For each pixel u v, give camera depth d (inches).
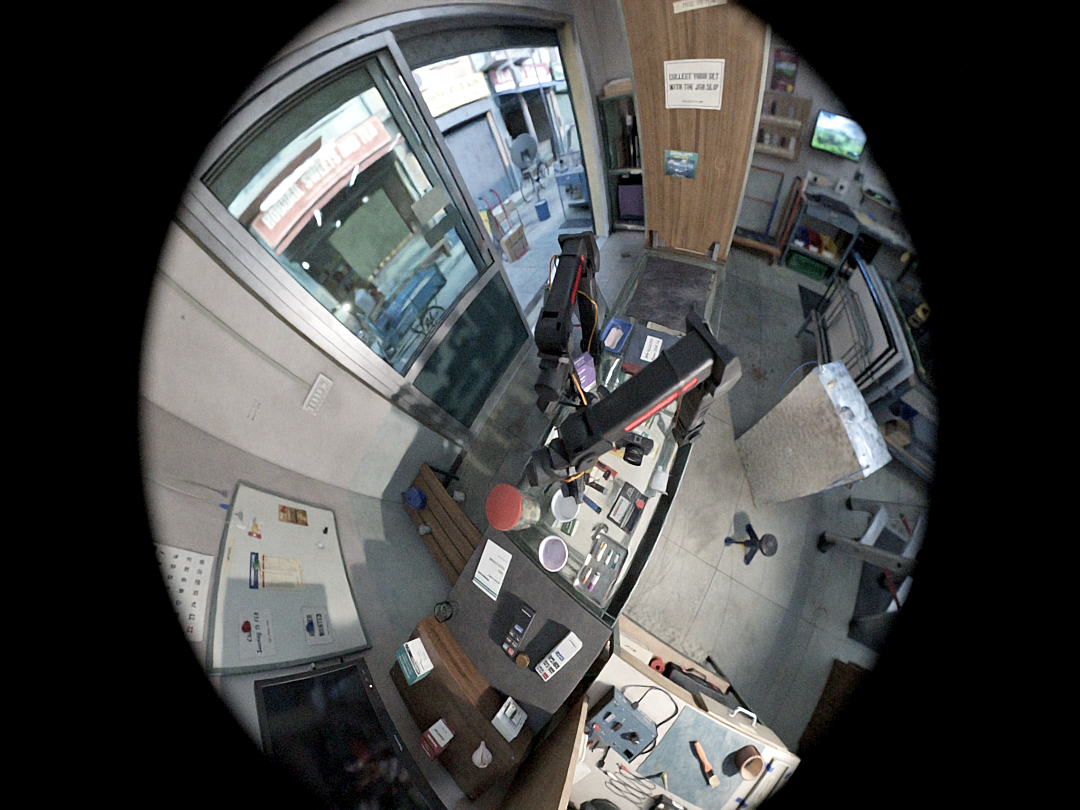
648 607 39.48
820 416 18.89
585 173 85.93
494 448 74.50
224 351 14.62
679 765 8.60
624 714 13.15
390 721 8.97
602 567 19.71
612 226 107.52
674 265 33.65
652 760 10.08
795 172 34.22
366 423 43.43
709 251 31.13
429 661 16.70
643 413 10.21
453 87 103.75
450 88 102.78
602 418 11.36
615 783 9.68
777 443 30.06
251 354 19.00
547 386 16.18
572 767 7.96
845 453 14.18
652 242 38.33
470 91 115.37
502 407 81.03
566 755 9.50
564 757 9.43
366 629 20.14
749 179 51.46
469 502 68.90
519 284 116.16
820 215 31.98
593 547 20.80
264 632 8.29
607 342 31.35
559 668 15.76
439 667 16.32
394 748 7.12
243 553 11.36
